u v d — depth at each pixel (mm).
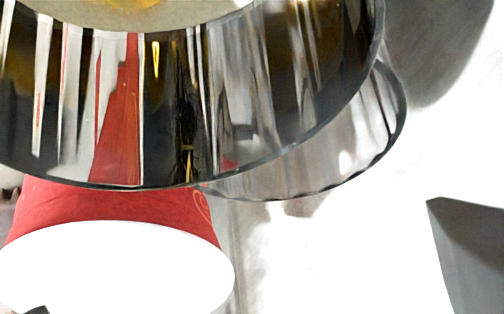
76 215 197
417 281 214
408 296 216
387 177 238
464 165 203
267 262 307
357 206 252
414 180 224
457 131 209
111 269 264
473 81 205
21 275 237
